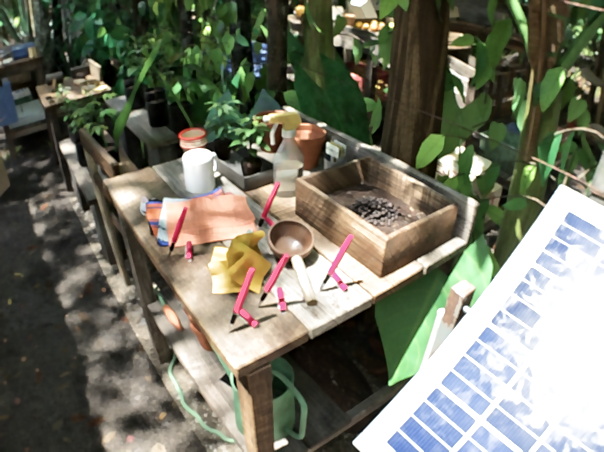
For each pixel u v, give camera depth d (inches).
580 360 23.22
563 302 25.60
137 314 72.68
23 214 98.17
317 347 58.47
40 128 126.77
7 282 77.28
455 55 128.46
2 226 93.54
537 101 39.99
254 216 42.83
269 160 53.20
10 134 120.61
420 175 42.38
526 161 46.91
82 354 64.55
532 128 43.28
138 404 57.88
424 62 48.53
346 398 56.52
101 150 54.52
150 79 114.86
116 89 115.40
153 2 96.74
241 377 30.07
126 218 42.35
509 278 28.17
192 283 34.54
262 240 39.60
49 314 71.23
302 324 31.69
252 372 29.04
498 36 45.27
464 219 39.44
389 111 54.00
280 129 52.46
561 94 42.51
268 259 37.36
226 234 39.86
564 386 22.95
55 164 121.29
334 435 44.21
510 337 26.27
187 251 37.17
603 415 20.81
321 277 35.58
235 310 29.43
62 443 50.79
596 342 23.22
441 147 49.68
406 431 26.25
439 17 45.89
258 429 33.18
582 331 24.04
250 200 45.31
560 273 26.64
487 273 38.84
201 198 43.25
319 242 39.54
